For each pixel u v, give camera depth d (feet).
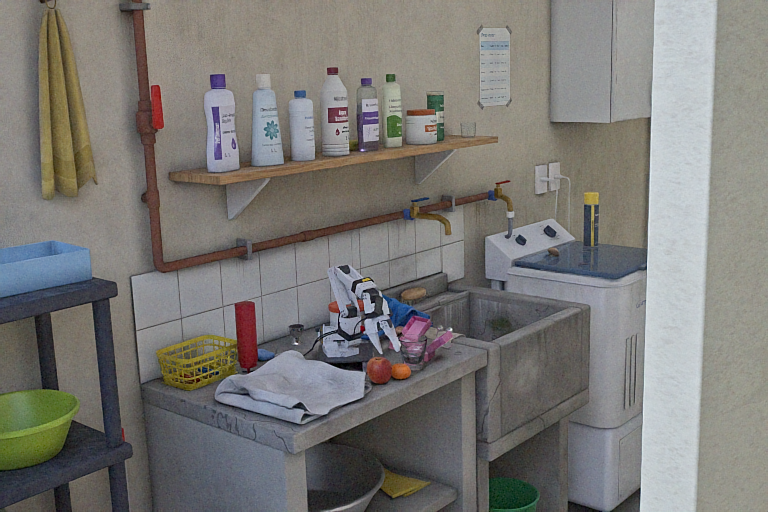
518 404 9.471
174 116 8.239
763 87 1.501
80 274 6.698
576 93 12.751
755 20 1.459
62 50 7.228
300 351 9.052
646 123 15.440
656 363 1.581
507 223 12.556
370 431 9.818
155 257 8.091
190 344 8.631
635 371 11.262
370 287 8.252
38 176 7.321
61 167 7.313
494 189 11.802
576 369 10.341
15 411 7.136
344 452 9.184
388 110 9.789
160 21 8.017
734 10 1.422
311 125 8.807
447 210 11.346
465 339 9.269
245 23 8.732
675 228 1.510
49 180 7.199
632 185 15.302
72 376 7.751
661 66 1.485
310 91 9.475
